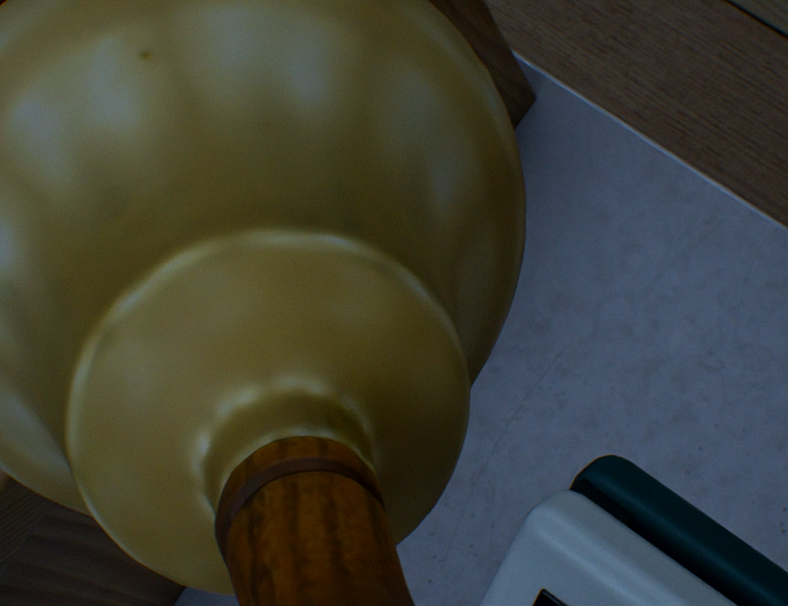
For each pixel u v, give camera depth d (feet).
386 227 0.784
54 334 0.785
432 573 1.944
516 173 0.922
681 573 1.113
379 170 0.821
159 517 0.761
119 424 0.749
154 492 0.755
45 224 0.816
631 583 1.100
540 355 1.965
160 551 0.774
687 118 5.126
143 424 0.746
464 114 0.893
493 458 1.954
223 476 0.714
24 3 0.856
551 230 1.989
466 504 1.950
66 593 1.768
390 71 0.866
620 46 5.206
